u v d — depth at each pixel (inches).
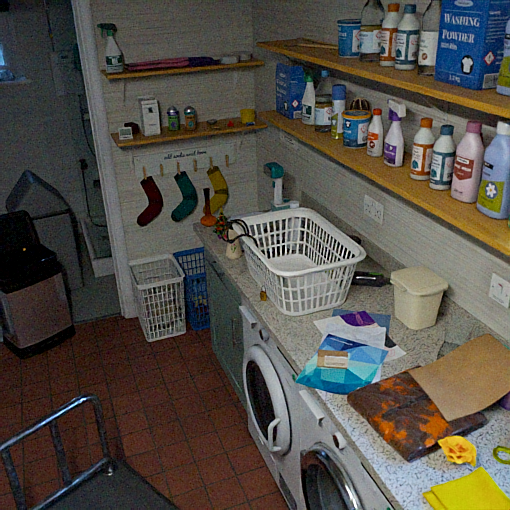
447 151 66.42
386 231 92.85
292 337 77.82
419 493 54.34
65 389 124.26
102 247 177.51
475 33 57.54
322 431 73.47
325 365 71.83
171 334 140.03
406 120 82.13
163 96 129.06
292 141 120.94
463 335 76.85
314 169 113.62
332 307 83.81
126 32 120.73
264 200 144.12
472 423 60.39
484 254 72.15
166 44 124.67
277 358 85.15
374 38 76.55
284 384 84.35
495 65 58.40
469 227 59.17
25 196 146.20
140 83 126.06
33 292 130.40
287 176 127.21
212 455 105.96
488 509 51.89
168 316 140.15
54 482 101.62
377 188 92.94
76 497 84.57
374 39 76.60
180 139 134.63
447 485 54.17
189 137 125.00
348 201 102.96
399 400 63.51
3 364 133.04
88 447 108.83
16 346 133.92
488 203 60.67
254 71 133.83
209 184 142.10
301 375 70.56
